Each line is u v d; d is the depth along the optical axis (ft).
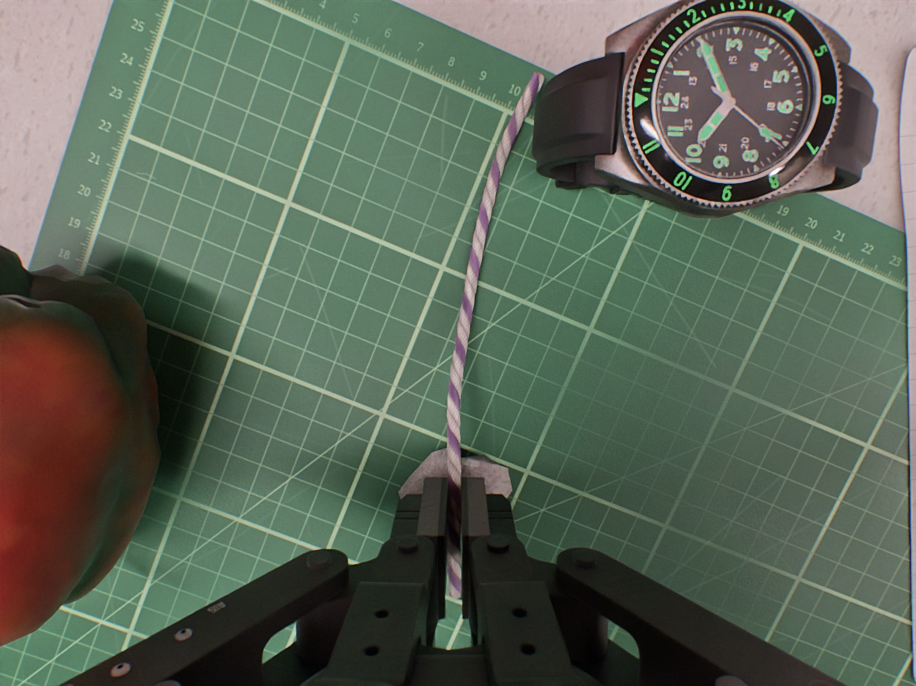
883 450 0.636
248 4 0.556
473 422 0.619
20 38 0.564
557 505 0.635
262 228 0.585
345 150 0.577
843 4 0.579
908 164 0.599
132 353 0.495
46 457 0.415
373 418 0.616
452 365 0.574
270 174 0.578
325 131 0.574
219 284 0.592
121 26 0.556
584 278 0.601
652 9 0.575
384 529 0.633
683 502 0.638
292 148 0.576
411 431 0.619
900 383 0.626
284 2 0.557
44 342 0.414
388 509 0.630
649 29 0.382
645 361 0.615
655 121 0.373
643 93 0.374
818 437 0.632
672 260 0.601
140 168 0.574
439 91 0.572
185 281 0.591
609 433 0.625
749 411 0.626
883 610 0.662
